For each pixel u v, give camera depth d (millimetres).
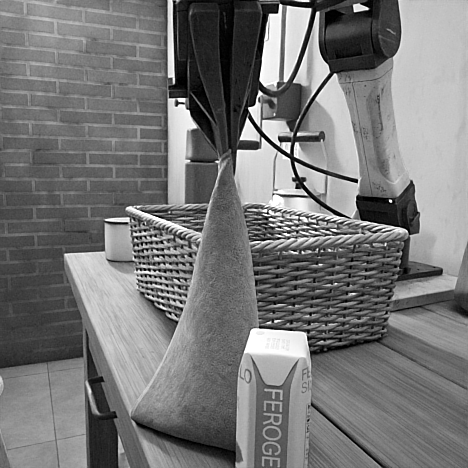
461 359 509
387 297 542
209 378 335
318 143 1212
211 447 344
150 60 2374
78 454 1667
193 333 355
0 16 2091
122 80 2336
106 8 2256
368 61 615
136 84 2365
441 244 866
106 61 2293
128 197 2436
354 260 503
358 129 685
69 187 2316
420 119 898
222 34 366
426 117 885
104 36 2272
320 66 1189
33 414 1916
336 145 1143
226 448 332
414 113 911
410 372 473
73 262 926
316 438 358
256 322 351
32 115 2202
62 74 2225
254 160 1552
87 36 2243
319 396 421
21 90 2168
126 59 2328
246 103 419
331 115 1156
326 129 1177
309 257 472
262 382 254
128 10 2297
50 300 2363
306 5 587
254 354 256
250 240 828
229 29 363
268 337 279
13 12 2108
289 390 252
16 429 1809
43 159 2250
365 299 520
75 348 2449
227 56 383
